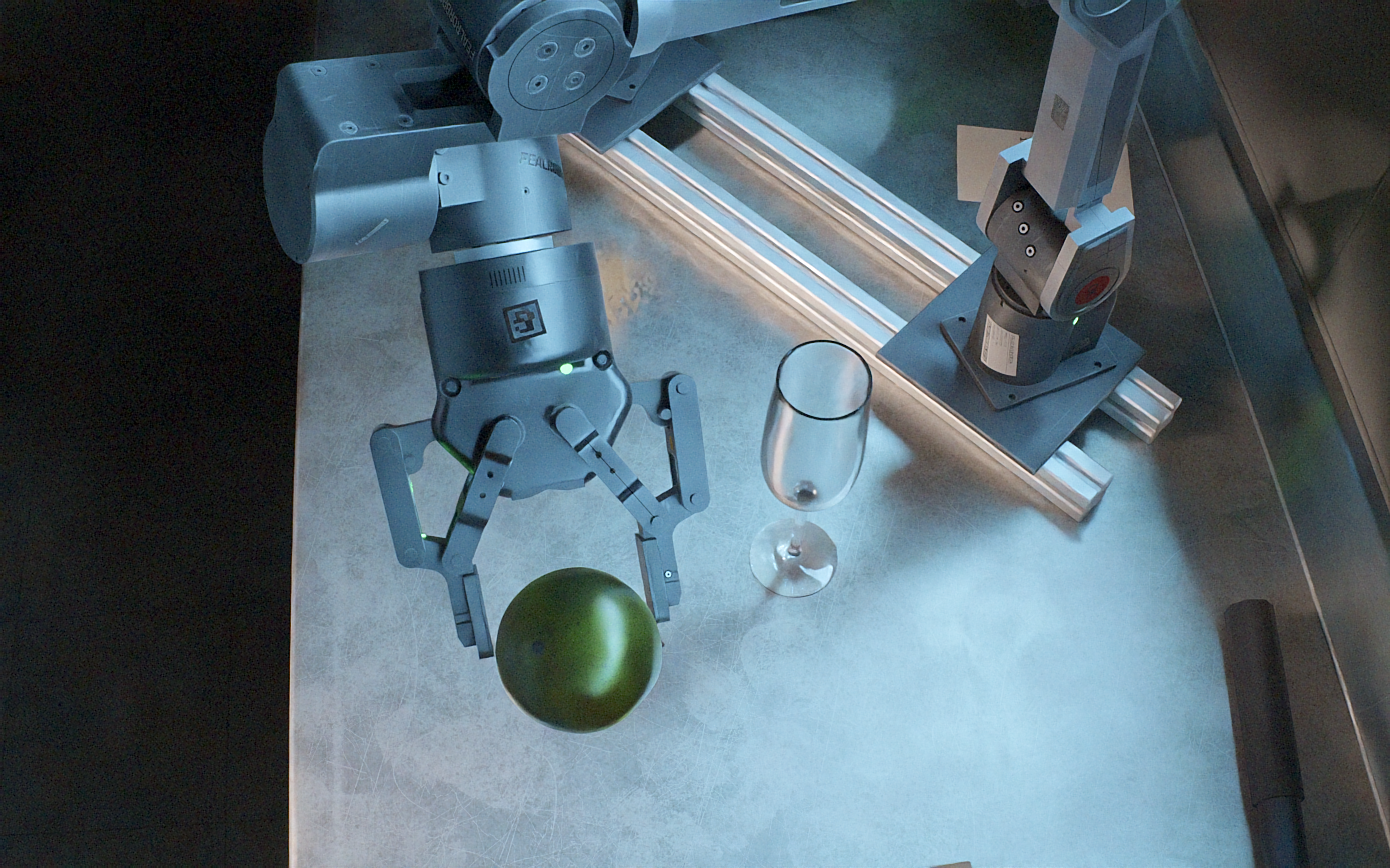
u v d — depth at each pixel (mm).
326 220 547
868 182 1111
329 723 911
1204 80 1084
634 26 550
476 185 580
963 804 894
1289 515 1001
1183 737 918
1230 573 980
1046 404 1003
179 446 2050
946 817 889
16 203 2279
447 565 612
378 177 550
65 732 1825
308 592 957
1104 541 991
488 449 602
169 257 2225
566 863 870
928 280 1094
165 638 1898
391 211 561
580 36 526
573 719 602
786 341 1070
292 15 2507
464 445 609
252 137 2356
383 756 901
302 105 533
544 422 614
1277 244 1002
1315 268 971
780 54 1222
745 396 1044
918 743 914
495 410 609
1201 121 1085
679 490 630
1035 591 970
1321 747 915
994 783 901
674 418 623
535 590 613
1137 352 1028
